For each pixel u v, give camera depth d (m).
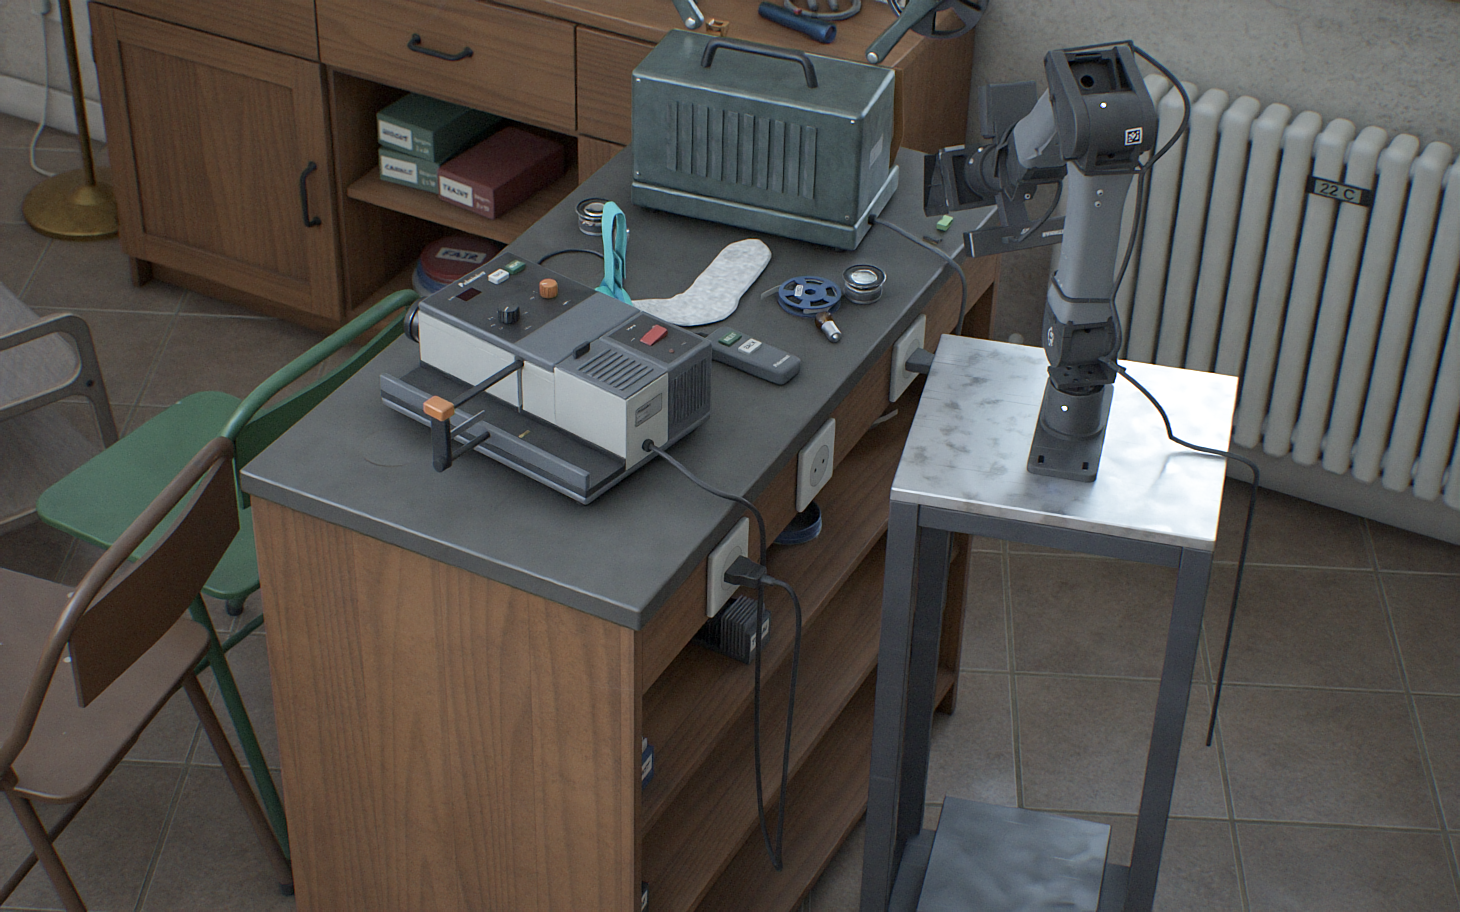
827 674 3.300
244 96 4.277
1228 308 3.951
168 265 4.583
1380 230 3.753
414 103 4.312
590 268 3.006
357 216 4.374
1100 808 3.576
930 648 3.123
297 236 4.395
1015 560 4.053
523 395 2.676
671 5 3.857
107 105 4.438
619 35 3.833
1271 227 3.845
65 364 3.767
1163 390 2.800
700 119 3.003
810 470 2.820
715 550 2.638
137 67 4.364
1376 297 3.818
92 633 2.751
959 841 3.159
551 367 2.624
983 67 4.077
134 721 3.008
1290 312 3.903
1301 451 4.024
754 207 3.049
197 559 2.932
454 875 2.867
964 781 3.616
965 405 2.767
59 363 3.769
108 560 2.729
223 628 3.865
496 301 2.720
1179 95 3.814
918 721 3.197
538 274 2.769
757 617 2.727
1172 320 4.010
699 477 2.656
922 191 3.181
